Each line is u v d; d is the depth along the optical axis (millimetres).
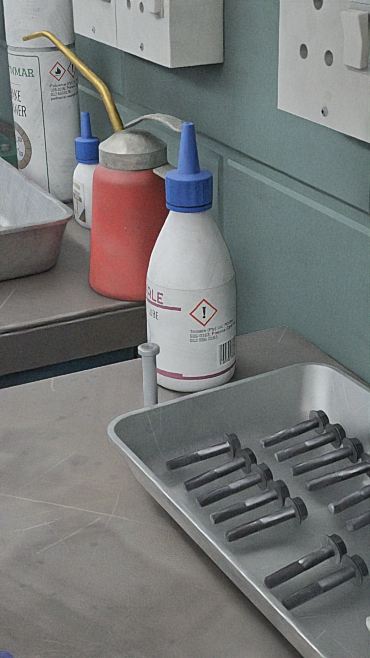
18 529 495
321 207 653
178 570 464
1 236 767
